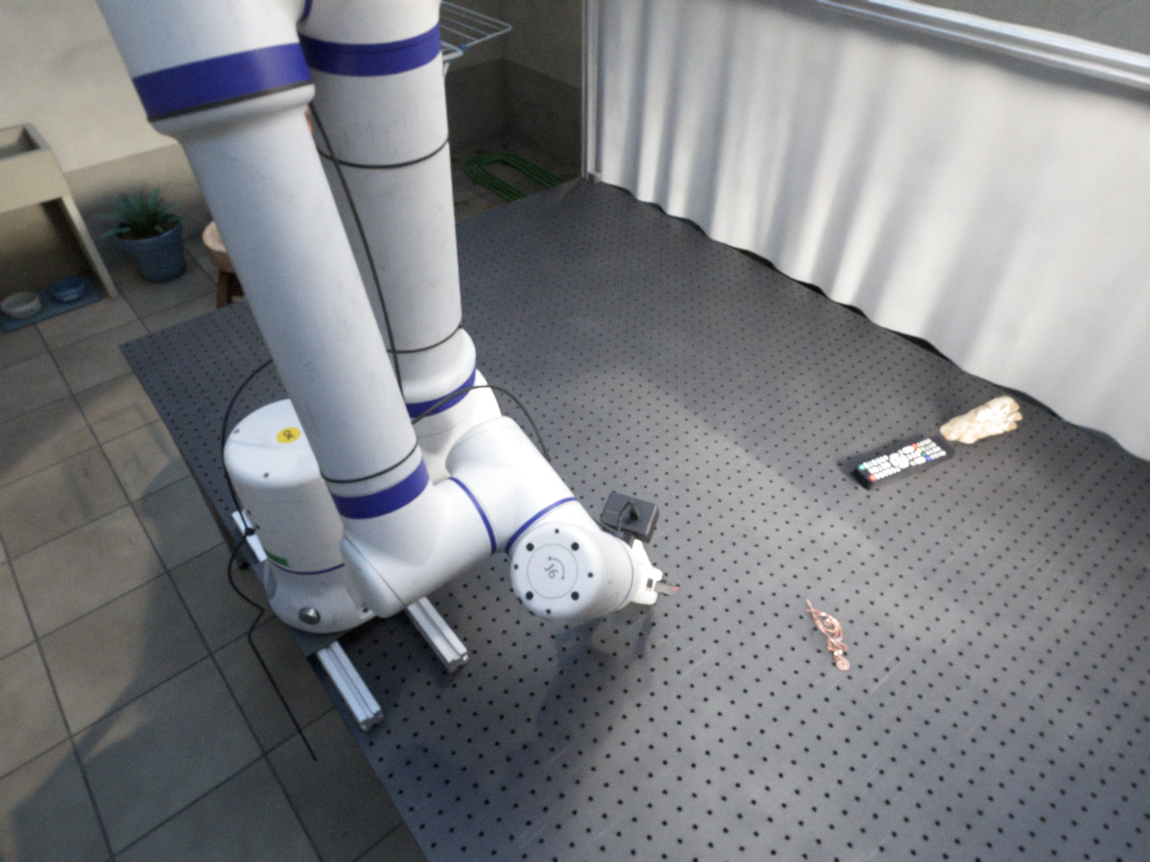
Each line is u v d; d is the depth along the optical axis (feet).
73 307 9.954
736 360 5.030
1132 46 6.442
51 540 7.113
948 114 4.352
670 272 5.851
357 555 2.457
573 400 4.740
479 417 3.317
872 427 4.540
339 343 2.138
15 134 9.267
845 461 4.331
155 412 8.447
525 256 6.043
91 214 10.358
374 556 2.450
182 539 7.112
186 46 1.714
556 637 3.502
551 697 3.284
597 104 6.695
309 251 2.021
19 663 6.173
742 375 4.913
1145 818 2.906
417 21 2.080
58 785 5.454
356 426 2.244
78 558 6.956
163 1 1.670
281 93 1.843
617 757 3.091
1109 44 6.558
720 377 4.899
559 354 5.091
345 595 3.315
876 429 4.527
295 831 5.215
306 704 5.897
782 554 3.846
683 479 4.235
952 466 4.314
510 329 5.307
